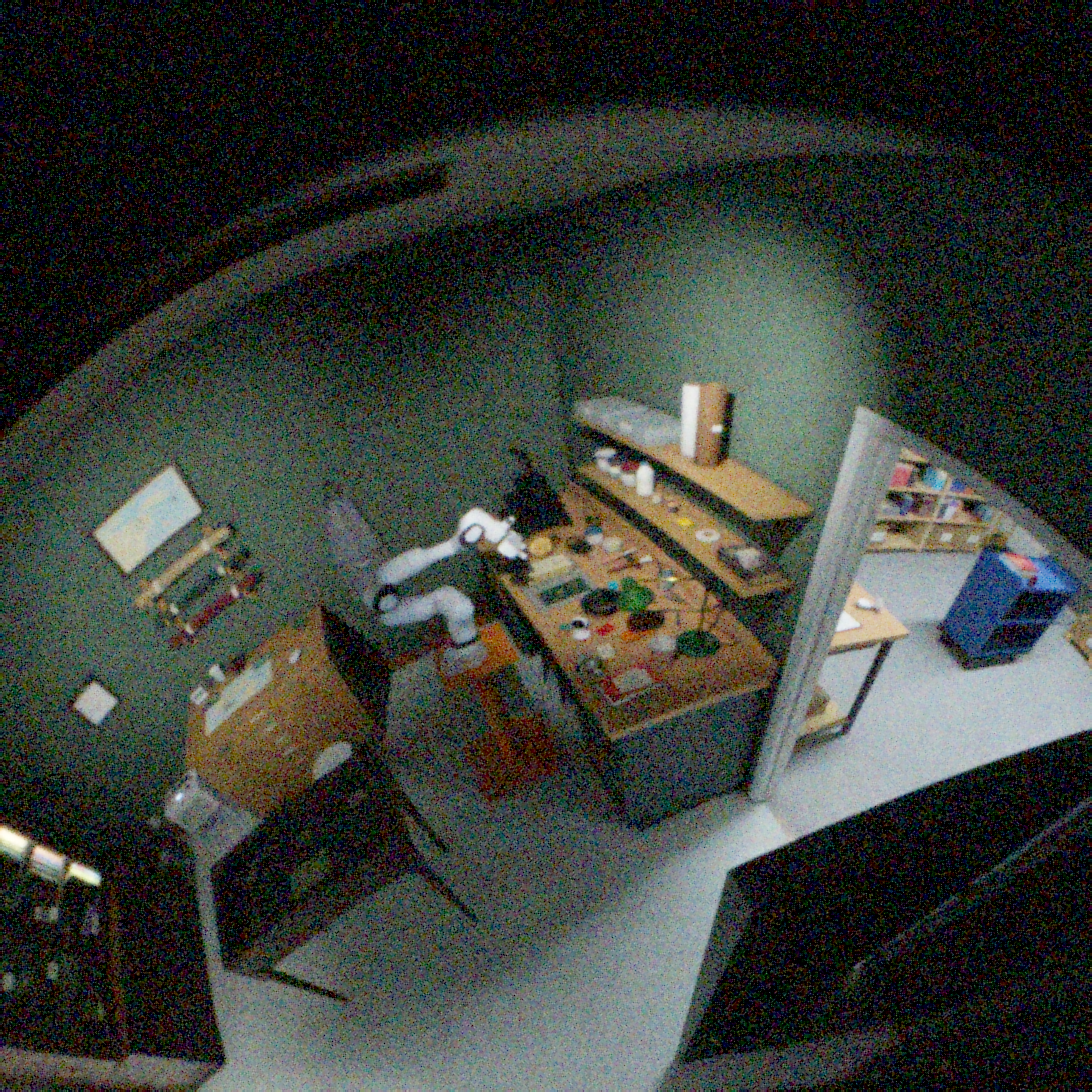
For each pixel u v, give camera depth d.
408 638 2.495
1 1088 0.793
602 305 0.518
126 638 0.993
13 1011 0.839
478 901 2.494
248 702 1.703
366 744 2.550
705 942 2.509
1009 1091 0.604
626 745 1.800
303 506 1.142
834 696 2.745
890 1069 1.951
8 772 0.793
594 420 1.024
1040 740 2.814
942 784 0.431
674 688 1.704
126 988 1.585
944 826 0.448
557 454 1.624
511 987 2.448
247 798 2.202
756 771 2.375
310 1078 2.344
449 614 1.429
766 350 0.503
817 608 1.281
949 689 2.818
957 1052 1.538
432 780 2.575
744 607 1.596
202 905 2.431
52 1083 1.121
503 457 1.504
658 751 1.940
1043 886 1.155
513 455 1.517
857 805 2.643
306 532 1.308
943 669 2.845
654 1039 2.444
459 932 2.471
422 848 2.521
